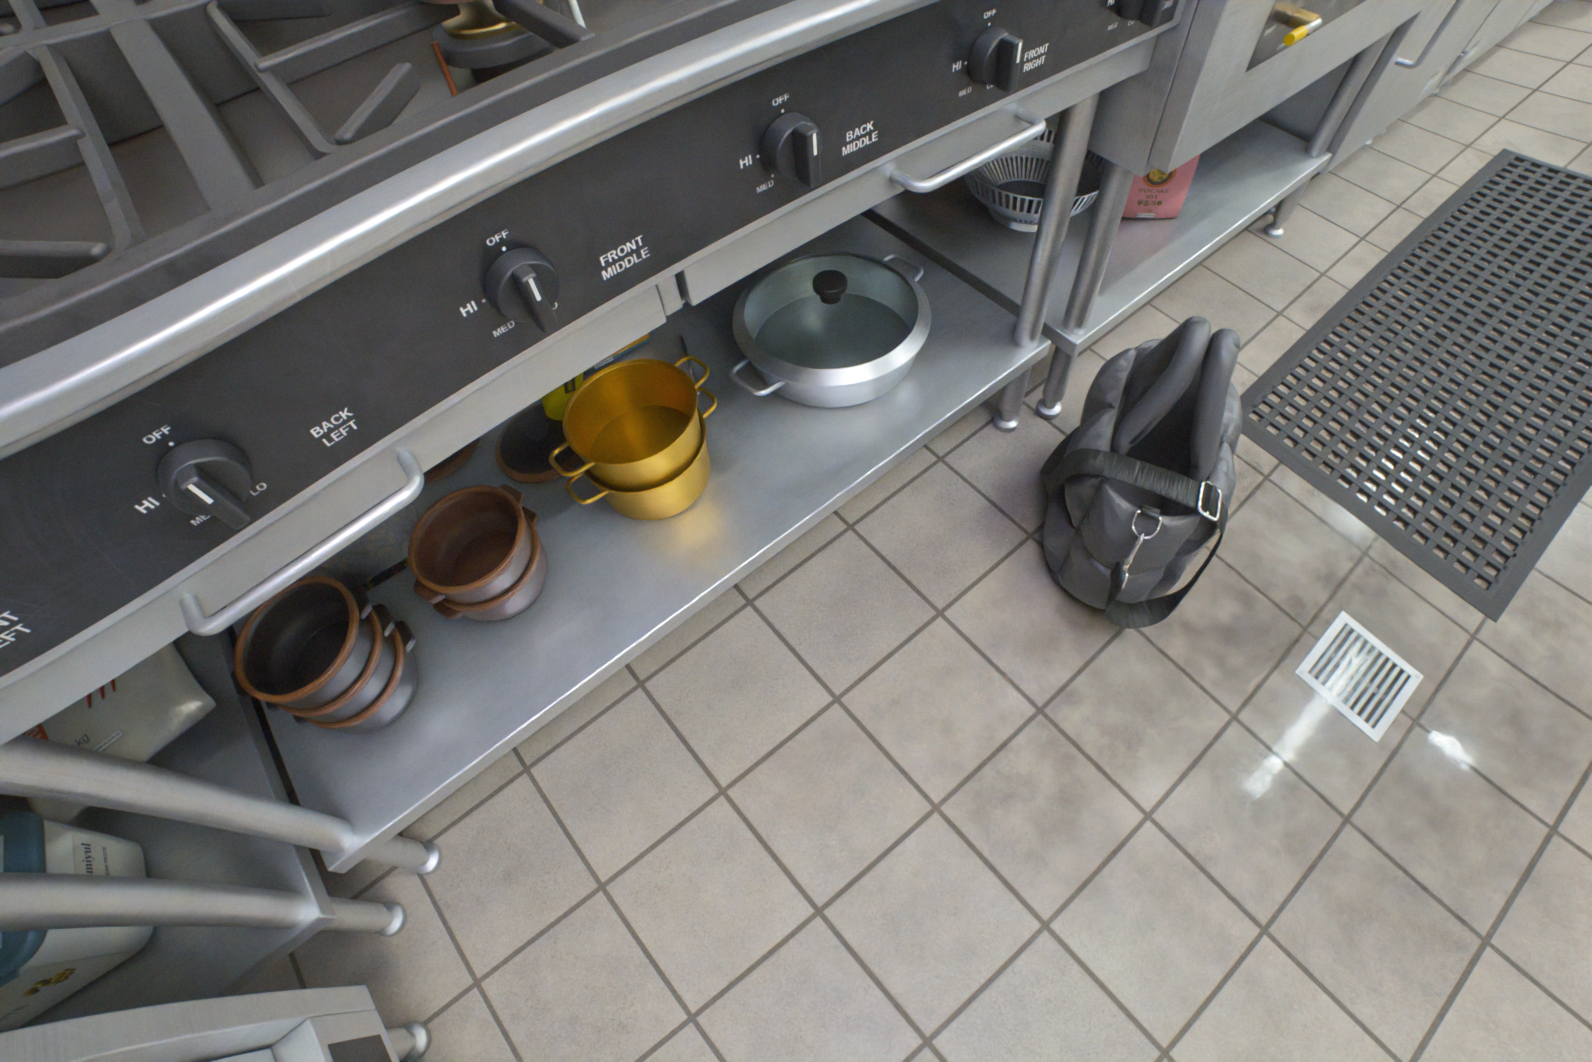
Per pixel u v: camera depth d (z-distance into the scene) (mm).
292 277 302
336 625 770
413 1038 789
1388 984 776
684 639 1070
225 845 746
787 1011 812
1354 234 1480
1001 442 1222
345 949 862
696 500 952
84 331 283
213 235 293
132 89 451
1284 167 1291
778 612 1084
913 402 1017
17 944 583
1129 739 955
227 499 331
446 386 410
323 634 765
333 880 908
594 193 390
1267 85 776
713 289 519
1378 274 1399
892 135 509
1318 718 947
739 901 881
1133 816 903
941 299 1123
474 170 327
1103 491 843
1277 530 1105
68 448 292
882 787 946
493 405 458
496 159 331
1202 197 1244
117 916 519
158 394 303
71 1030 438
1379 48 1130
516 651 855
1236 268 1430
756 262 529
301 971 849
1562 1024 749
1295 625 1021
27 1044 416
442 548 845
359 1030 661
